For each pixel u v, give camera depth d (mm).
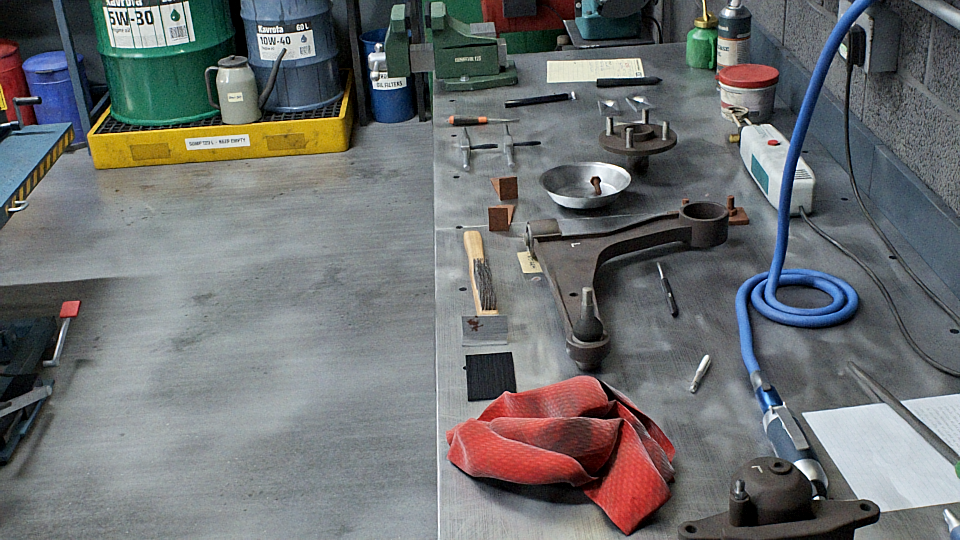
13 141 3298
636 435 1182
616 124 2132
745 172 1903
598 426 1158
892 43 1667
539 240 1625
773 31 2314
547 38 4443
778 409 1206
